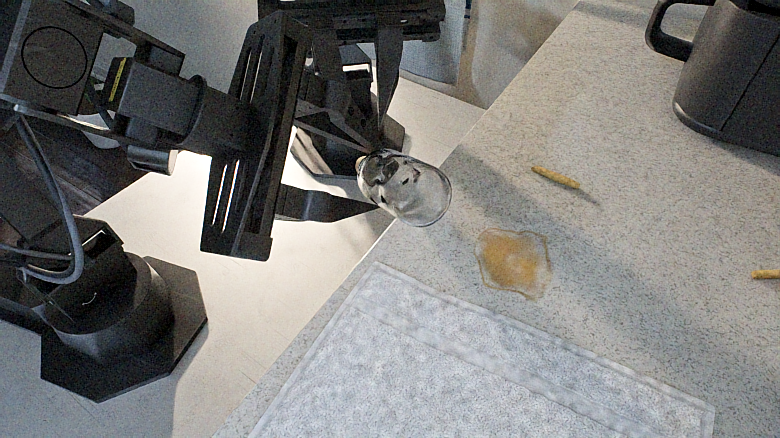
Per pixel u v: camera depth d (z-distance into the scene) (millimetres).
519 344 473
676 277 527
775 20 550
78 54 223
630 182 626
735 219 582
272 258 735
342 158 866
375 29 415
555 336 483
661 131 695
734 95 617
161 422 575
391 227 581
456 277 532
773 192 611
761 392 442
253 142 279
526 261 544
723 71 611
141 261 632
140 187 843
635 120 713
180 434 565
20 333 657
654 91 761
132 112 242
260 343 641
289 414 431
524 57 1163
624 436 415
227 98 274
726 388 445
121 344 595
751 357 465
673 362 463
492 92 1276
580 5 962
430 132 933
